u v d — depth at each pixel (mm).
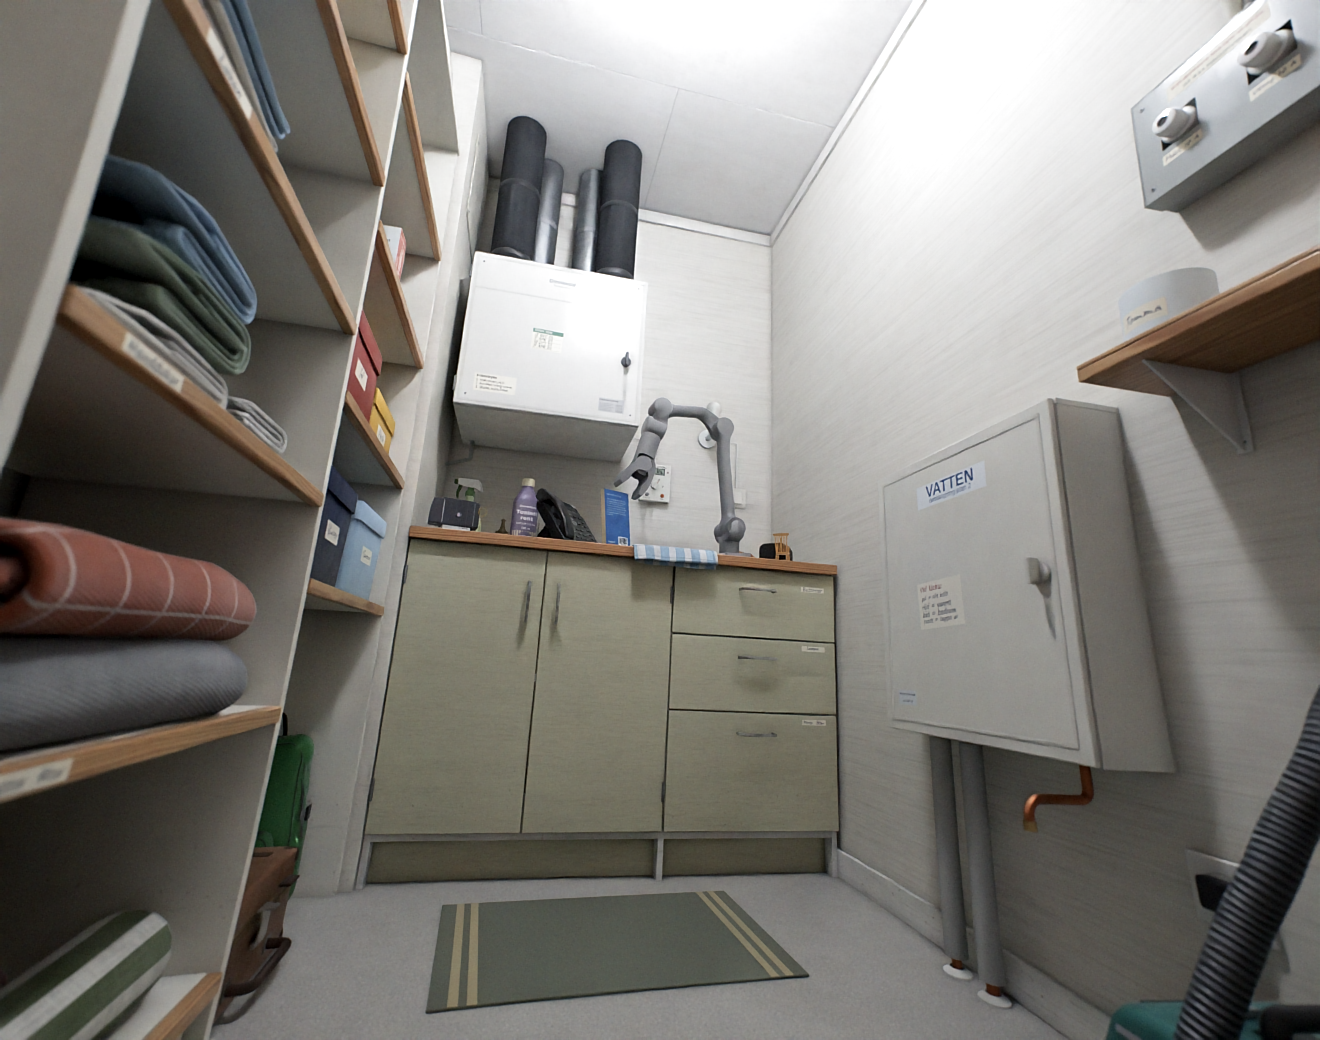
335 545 1190
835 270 2110
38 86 454
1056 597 947
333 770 1442
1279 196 850
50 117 450
